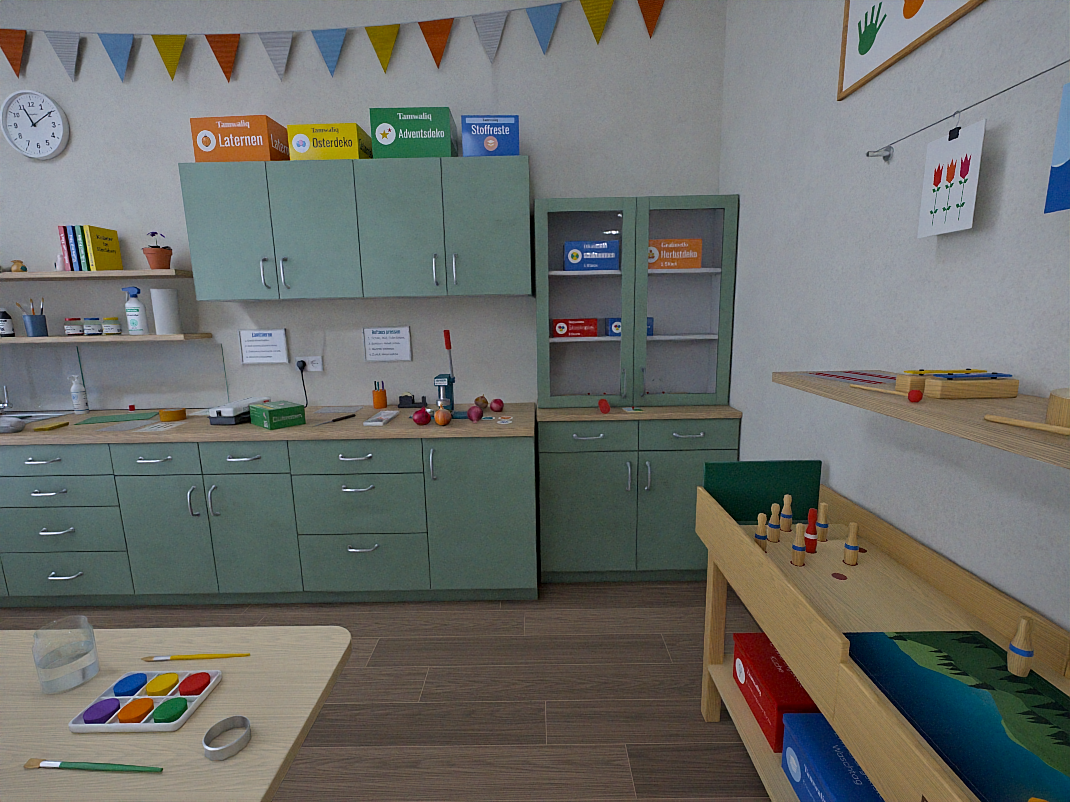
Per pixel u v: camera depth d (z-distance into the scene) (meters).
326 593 2.420
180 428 2.294
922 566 1.211
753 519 1.667
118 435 2.199
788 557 1.328
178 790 0.683
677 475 2.389
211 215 2.303
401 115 2.256
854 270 1.496
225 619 2.309
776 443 2.006
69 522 2.286
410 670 1.955
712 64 2.481
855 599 1.132
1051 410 0.723
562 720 1.702
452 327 2.716
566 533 2.444
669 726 1.670
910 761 0.716
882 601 1.123
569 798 1.429
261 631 1.026
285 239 2.320
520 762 1.547
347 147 2.280
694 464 2.379
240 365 2.758
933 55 1.188
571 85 2.500
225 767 0.717
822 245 1.660
